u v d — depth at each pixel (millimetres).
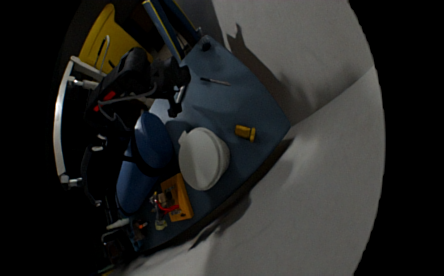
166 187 397
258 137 330
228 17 345
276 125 311
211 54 413
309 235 52
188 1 430
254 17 237
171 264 229
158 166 341
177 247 378
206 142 207
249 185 426
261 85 335
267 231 124
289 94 349
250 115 343
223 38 543
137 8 831
